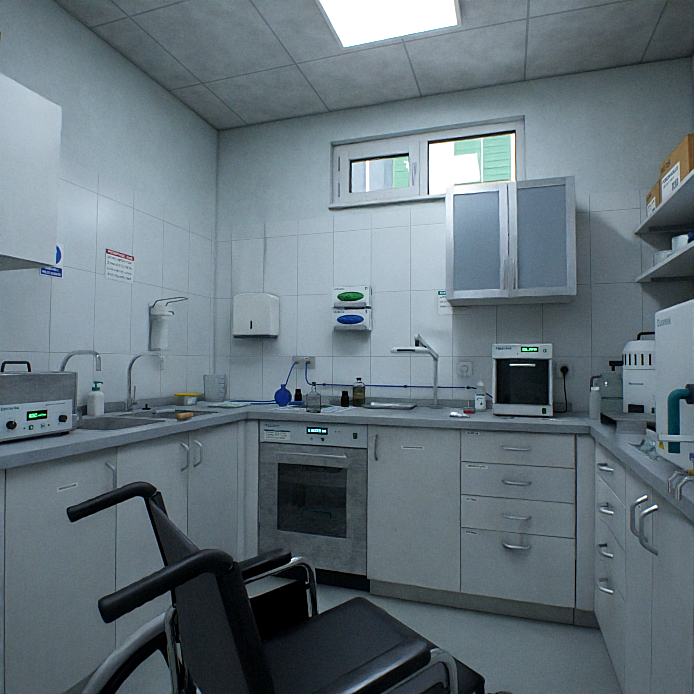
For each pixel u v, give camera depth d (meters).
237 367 3.323
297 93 2.946
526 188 2.469
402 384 2.958
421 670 0.793
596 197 2.649
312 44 2.480
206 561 0.623
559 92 2.726
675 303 2.513
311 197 3.190
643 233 2.564
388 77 2.771
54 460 1.497
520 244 2.470
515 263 2.468
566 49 2.491
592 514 2.068
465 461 2.255
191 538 2.155
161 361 2.439
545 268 2.429
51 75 2.155
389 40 2.377
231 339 3.345
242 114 3.202
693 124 2.509
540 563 2.127
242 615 0.646
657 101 2.566
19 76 2.008
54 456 1.475
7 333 1.967
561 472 2.113
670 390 1.132
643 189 2.577
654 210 2.222
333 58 2.597
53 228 1.812
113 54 2.504
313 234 3.177
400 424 2.326
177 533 0.806
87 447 1.595
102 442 1.655
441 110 2.936
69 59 2.245
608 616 1.763
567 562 2.093
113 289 2.515
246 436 2.608
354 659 1.008
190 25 2.334
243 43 2.472
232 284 3.357
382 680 0.731
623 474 1.558
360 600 1.252
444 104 2.932
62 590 1.516
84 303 2.339
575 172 2.687
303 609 1.230
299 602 1.224
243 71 2.718
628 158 2.604
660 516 1.176
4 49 1.942
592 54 2.527
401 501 2.332
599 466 1.758
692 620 0.959
